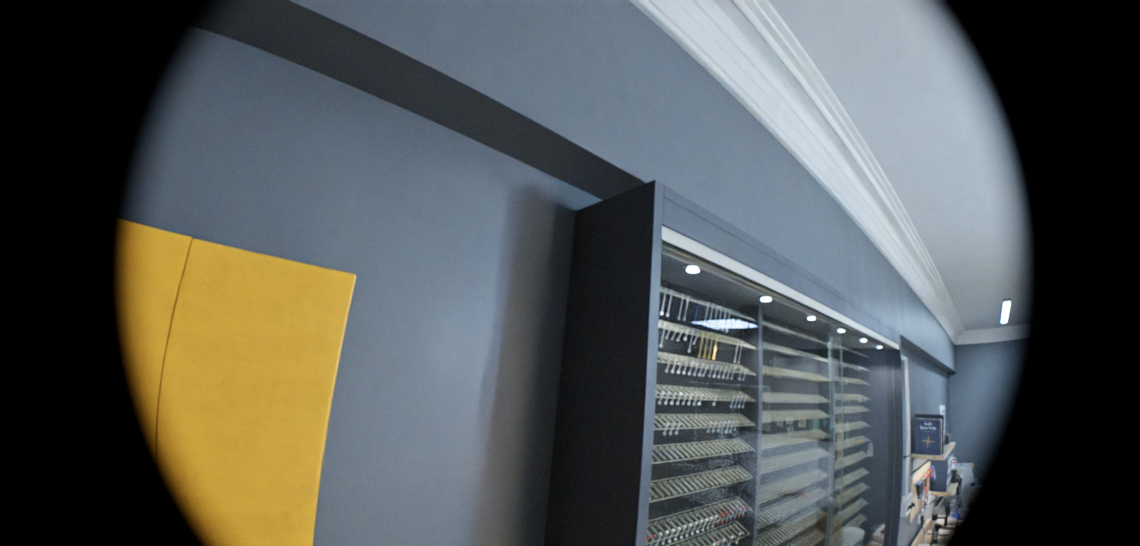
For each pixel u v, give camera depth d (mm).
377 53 380
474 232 511
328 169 408
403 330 438
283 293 264
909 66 829
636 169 589
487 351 500
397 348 431
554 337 569
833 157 1145
